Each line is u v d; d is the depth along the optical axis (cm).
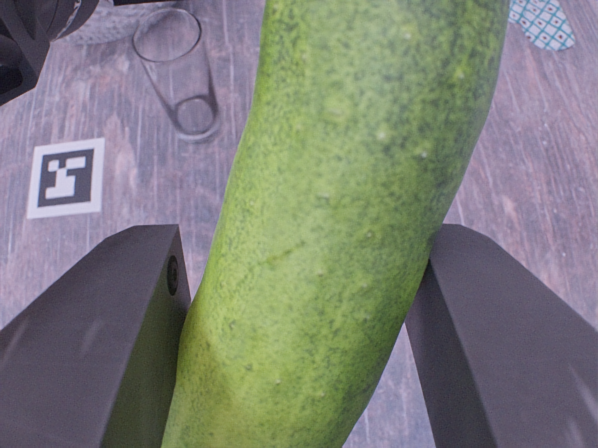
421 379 9.3
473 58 6.0
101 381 6.4
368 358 8.5
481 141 47.1
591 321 41.5
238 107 47.9
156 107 47.9
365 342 8.2
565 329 7.2
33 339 7.0
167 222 44.0
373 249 7.3
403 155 6.5
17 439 5.4
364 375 8.7
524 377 6.4
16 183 45.2
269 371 8.1
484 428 5.9
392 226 7.1
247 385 8.4
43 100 48.2
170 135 46.9
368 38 5.9
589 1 54.3
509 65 50.2
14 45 9.8
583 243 43.9
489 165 46.3
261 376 8.2
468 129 6.7
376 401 39.4
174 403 9.5
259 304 8.0
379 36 5.8
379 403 39.3
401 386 39.8
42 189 45.0
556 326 7.3
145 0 17.6
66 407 5.9
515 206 45.0
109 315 7.6
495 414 5.9
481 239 9.5
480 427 6.1
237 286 8.2
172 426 9.6
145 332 7.6
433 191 7.0
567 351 6.8
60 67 49.6
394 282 7.8
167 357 8.9
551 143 47.2
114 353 6.8
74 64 49.7
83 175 45.4
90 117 47.5
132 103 48.0
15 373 6.4
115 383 6.4
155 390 8.0
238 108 47.9
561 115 48.4
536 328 7.3
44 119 47.5
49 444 5.4
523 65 50.3
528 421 5.8
